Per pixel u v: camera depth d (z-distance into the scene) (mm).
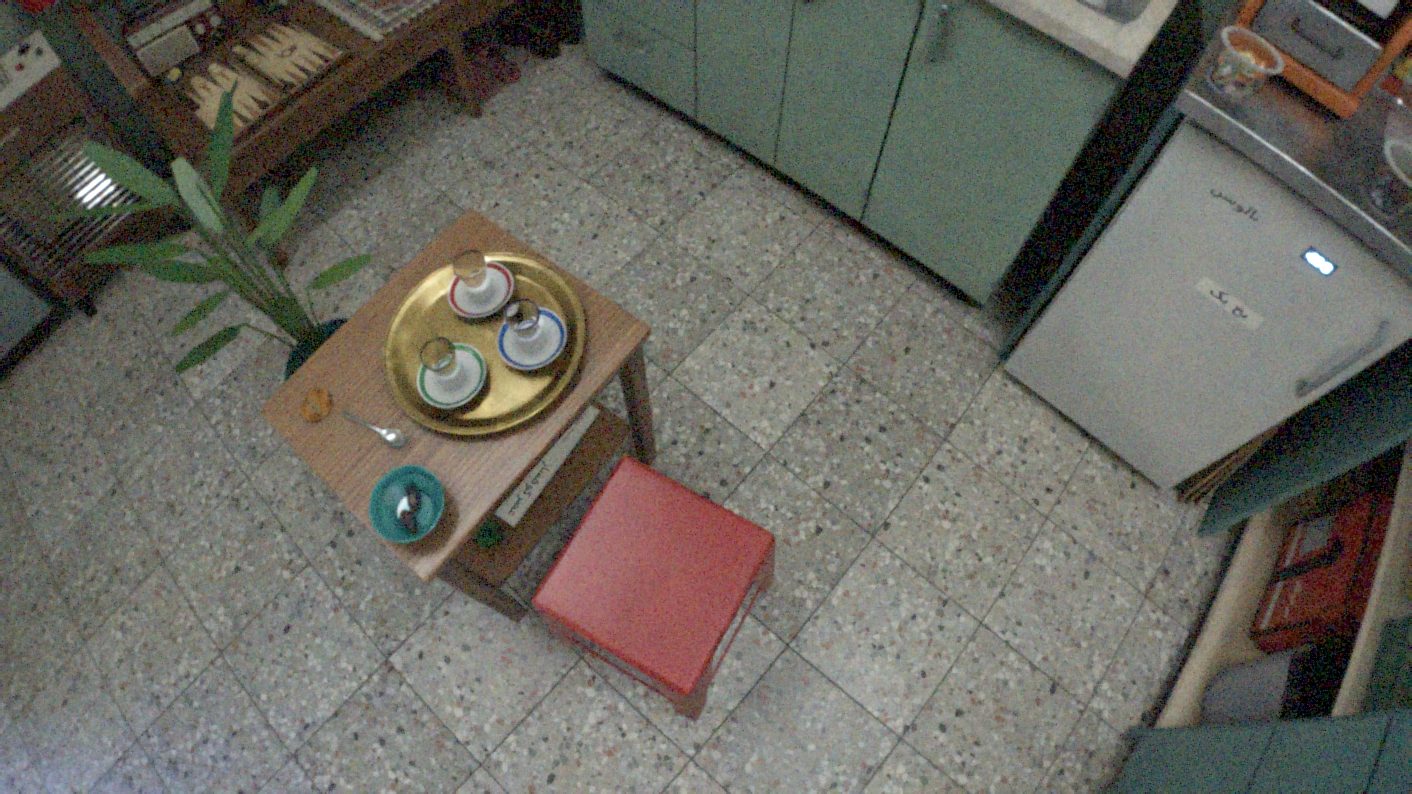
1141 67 1322
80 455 1544
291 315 1055
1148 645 1325
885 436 1560
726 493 1504
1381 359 1051
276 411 994
